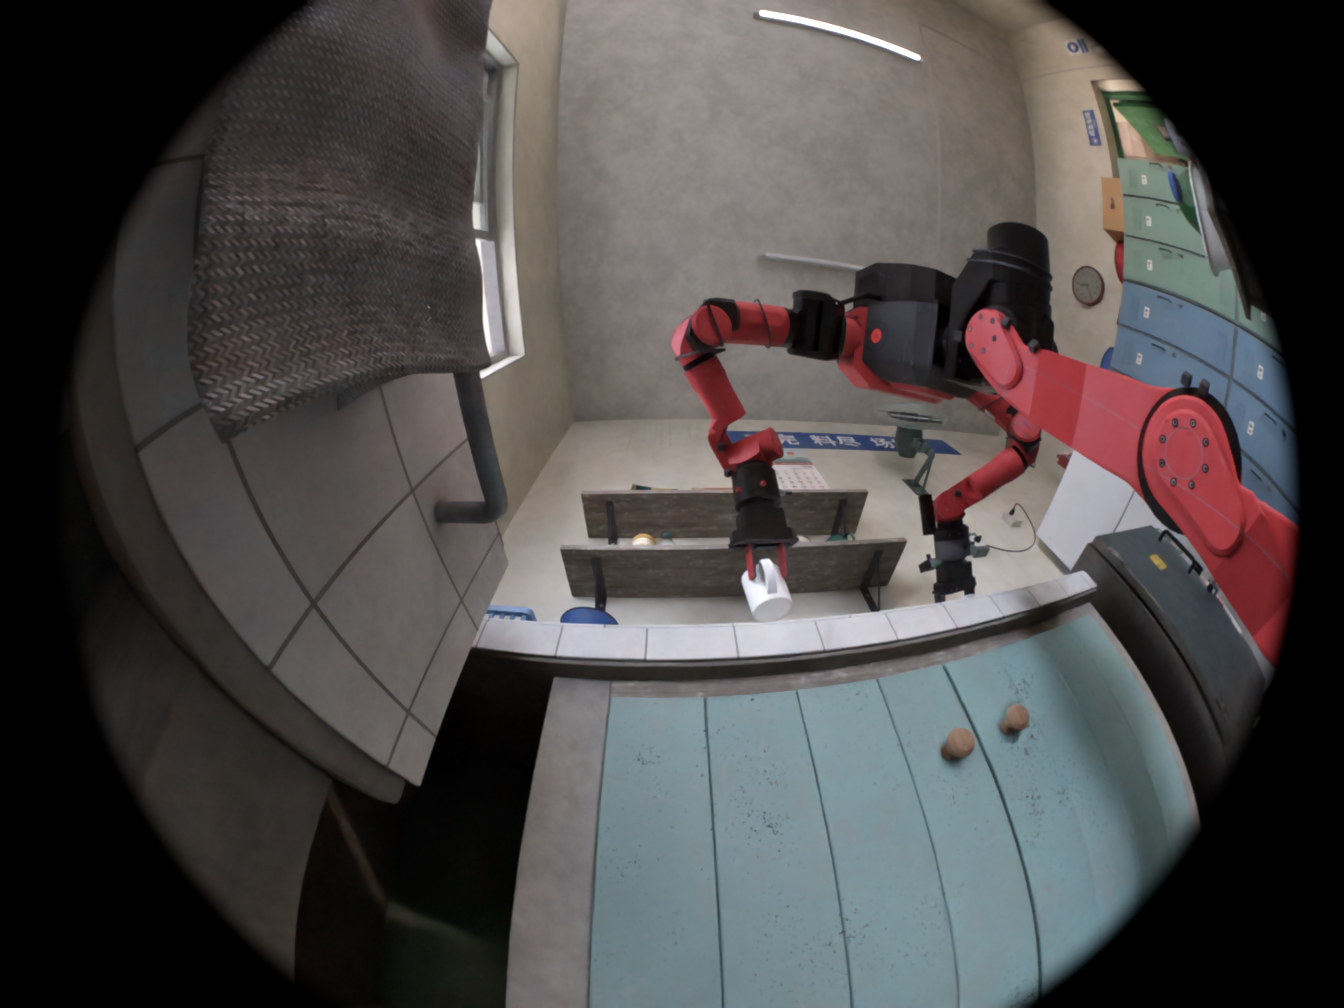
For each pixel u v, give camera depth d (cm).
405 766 14.5
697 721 32.2
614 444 209.7
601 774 28.8
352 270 6.8
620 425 236.3
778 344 71.2
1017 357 32.9
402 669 16.8
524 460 158.9
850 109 126.7
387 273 8.4
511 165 105.5
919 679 33.7
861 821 21.7
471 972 19.2
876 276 64.6
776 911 15.8
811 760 27.8
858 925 13.1
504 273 132.8
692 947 13.4
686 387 234.1
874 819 21.6
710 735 30.8
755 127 141.6
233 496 7.1
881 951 10.1
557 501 157.3
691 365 64.8
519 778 61.1
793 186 162.6
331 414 12.5
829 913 14.7
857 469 184.9
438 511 22.1
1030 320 32.7
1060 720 23.3
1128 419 18.8
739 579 106.4
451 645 22.7
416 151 7.3
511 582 114.1
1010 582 105.9
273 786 7.0
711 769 27.8
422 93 5.5
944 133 122.8
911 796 22.6
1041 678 29.2
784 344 71.4
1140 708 17.5
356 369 8.0
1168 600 24.9
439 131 7.6
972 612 39.2
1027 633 37.8
